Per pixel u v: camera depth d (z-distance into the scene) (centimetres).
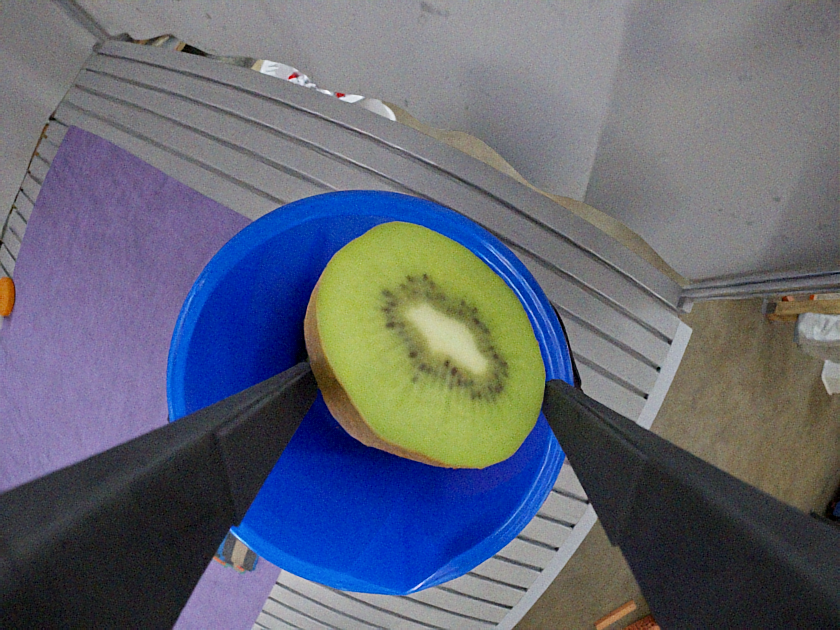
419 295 8.4
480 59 32.6
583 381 50.3
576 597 140.5
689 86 20.4
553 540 50.0
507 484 26.4
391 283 8.2
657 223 44.6
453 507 29.7
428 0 25.5
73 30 37.8
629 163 35.6
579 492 50.1
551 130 36.6
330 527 28.3
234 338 29.2
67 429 47.2
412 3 26.9
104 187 48.0
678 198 36.6
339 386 6.9
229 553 47.2
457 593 50.0
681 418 142.6
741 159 24.3
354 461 42.5
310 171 49.3
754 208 28.2
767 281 32.8
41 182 48.4
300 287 36.2
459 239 23.3
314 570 22.7
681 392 142.6
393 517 31.6
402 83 42.9
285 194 49.2
